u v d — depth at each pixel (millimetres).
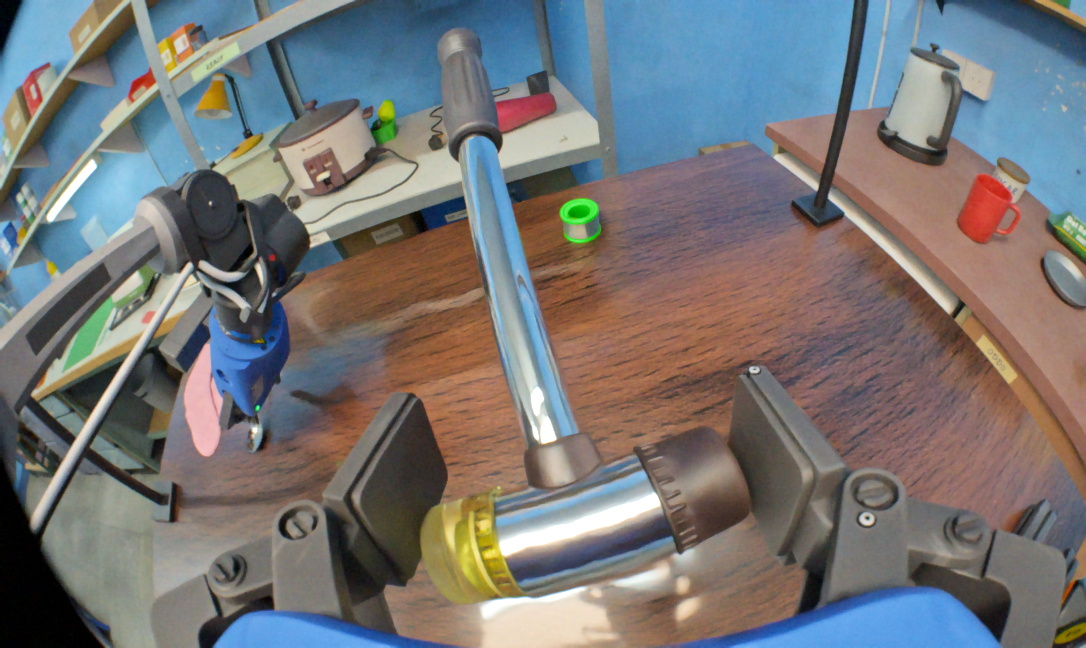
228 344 217
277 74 834
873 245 458
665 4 1191
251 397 241
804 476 55
